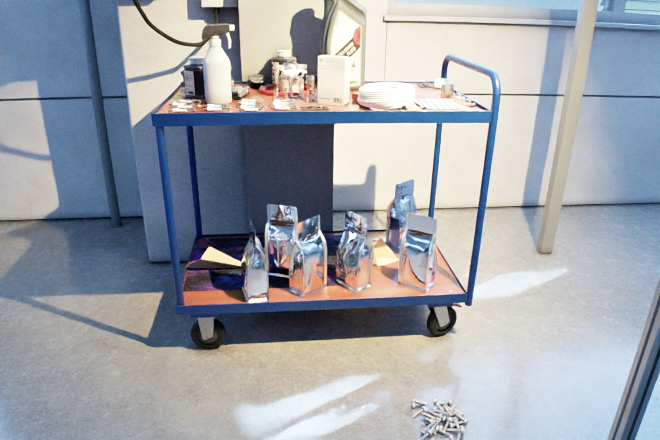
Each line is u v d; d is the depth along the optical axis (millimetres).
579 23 2142
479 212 1700
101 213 2854
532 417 1561
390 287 1862
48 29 2449
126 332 1918
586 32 2141
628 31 2757
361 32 1792
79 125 2650
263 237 2214
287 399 1622
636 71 2854
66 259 2424
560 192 2432
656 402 1613
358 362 1793
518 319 2041
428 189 3009
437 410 1540
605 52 2792
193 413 1557
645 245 2663
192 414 1553
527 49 2743
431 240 1776
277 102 1603
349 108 1586
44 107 2593
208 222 2356
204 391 1646
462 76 2765
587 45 2164
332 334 1937
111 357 1784
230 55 2078
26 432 1458
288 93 1743
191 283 1860
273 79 1915
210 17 2012
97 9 2440
